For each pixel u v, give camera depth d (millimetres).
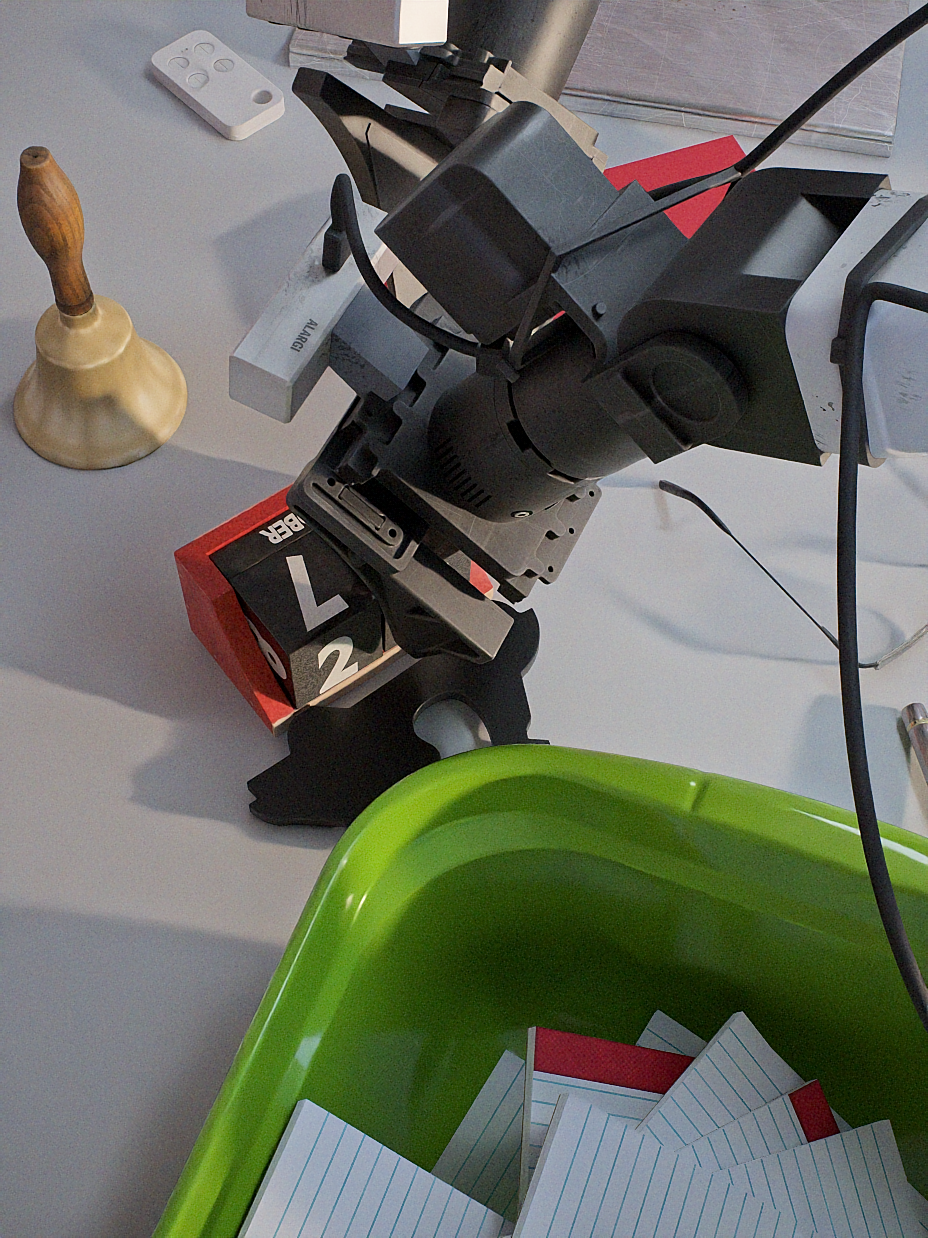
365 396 661
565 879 632
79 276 777
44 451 836
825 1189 608
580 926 660
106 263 906
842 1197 610
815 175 534
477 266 572
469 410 638
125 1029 693
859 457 514
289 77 980
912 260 488
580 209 562
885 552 816
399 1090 639
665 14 987
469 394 641
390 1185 561
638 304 524
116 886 725
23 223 744
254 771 753
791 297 495
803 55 971
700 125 959
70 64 984
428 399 666
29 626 790
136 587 802
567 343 589
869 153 951
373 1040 613
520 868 625
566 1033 607
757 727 767
